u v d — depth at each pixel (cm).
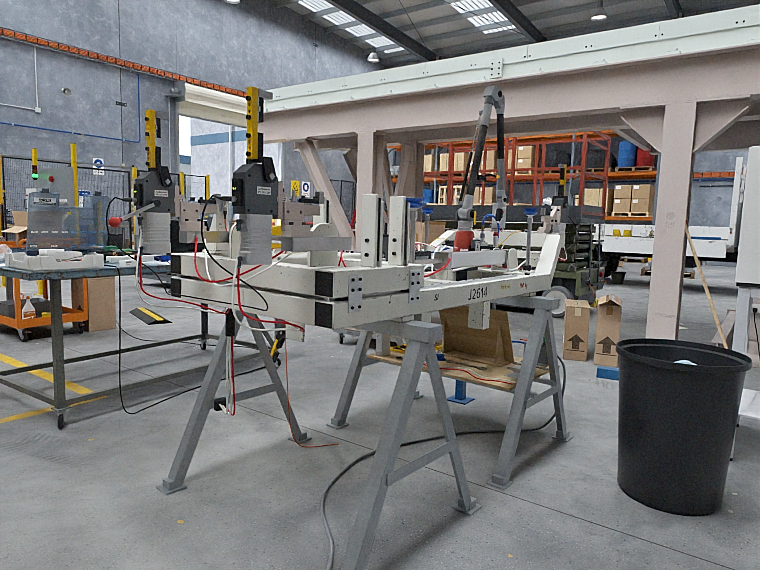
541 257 287.7
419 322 185.7
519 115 484.3
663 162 420.3
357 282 163.8
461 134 622.3
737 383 210.8
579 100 462.7
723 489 221.8
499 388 257.8
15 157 841.0
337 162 2305.7
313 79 2146.1
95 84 1478.5
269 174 146.1
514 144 698.8
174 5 1643.4
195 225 188.6
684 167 412.2
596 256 1131.2
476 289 219.6
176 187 185.3
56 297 282.1
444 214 766.4
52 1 1375.6
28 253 327.1
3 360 419.8
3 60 1302.1
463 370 281.8
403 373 179.4
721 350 238.8
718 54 402.3
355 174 716.9
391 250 184.1
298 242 152.2
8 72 1312.6
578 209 657.9
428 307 194.7
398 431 174.6
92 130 1483.1
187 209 188.8
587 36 461.9
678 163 414.3
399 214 180.8
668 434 215.3
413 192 654.6
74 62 1430.5
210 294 198.0
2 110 1309.7
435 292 197.2
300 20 2062.1
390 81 582.0
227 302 184.2
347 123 611.2
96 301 532.2
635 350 251.7
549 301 253.4
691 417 211.0
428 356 183.7
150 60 1598.1
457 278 272.5
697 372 207.8
